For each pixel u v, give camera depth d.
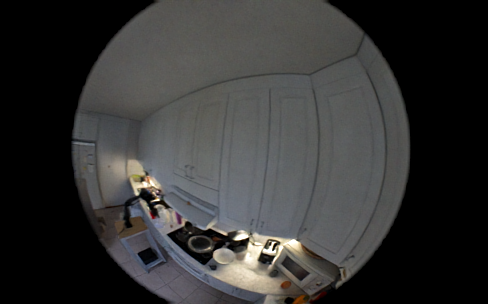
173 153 0.909
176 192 0.821
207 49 0.376
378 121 0.123
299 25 0.153
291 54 0.358
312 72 0.438
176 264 0.609
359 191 0.193
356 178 0.224
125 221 0.392
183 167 0.827
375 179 0.129
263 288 0.209
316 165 0.446
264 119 0.576
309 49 0.273
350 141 0.274
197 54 0.405
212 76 0.654
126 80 0.364
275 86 0.568
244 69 0.569
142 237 0.756
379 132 0.124
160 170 1.042
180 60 0.424
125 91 0.503
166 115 1.061
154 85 0.624
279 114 0.543
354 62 0.146
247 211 0.577
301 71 0.470
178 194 0.807
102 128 0.722
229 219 0.622
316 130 0.455
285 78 0.542
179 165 0.854
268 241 0.693
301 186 0.471
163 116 1.103
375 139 0.147
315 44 0.222
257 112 0.597
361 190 0.185
